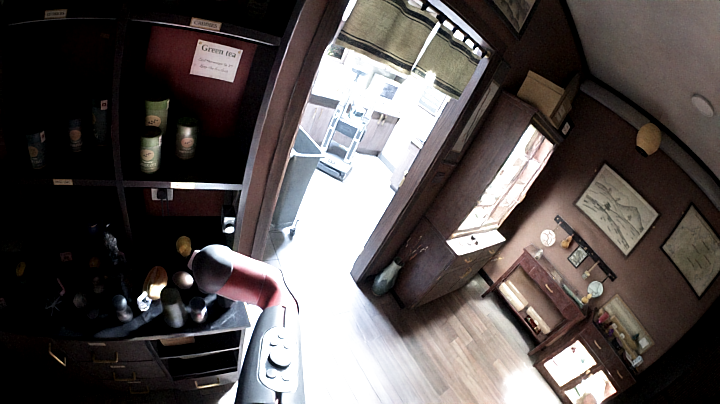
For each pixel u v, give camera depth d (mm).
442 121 1550
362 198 3408
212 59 655
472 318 2437
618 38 1069
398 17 929
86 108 475
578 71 1917
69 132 388
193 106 714
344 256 2427
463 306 2538
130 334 495
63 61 339
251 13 550
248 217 1162
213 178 666
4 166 210
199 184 629
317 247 2365
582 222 2198
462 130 1547
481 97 1428
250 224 1195
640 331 1499
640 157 1685
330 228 2661
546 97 1308
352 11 822
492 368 1966
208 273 385
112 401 630
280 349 294
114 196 698
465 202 1727
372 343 1791
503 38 1208
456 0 918
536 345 2399
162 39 526
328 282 2097
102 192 656
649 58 929
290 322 361
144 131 503
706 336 701
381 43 959
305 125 3579
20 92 199
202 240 908
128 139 509
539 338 2205
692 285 1105
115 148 429
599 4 924
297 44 786
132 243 594
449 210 1828
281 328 337
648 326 1441
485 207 2518
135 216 640
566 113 1444
